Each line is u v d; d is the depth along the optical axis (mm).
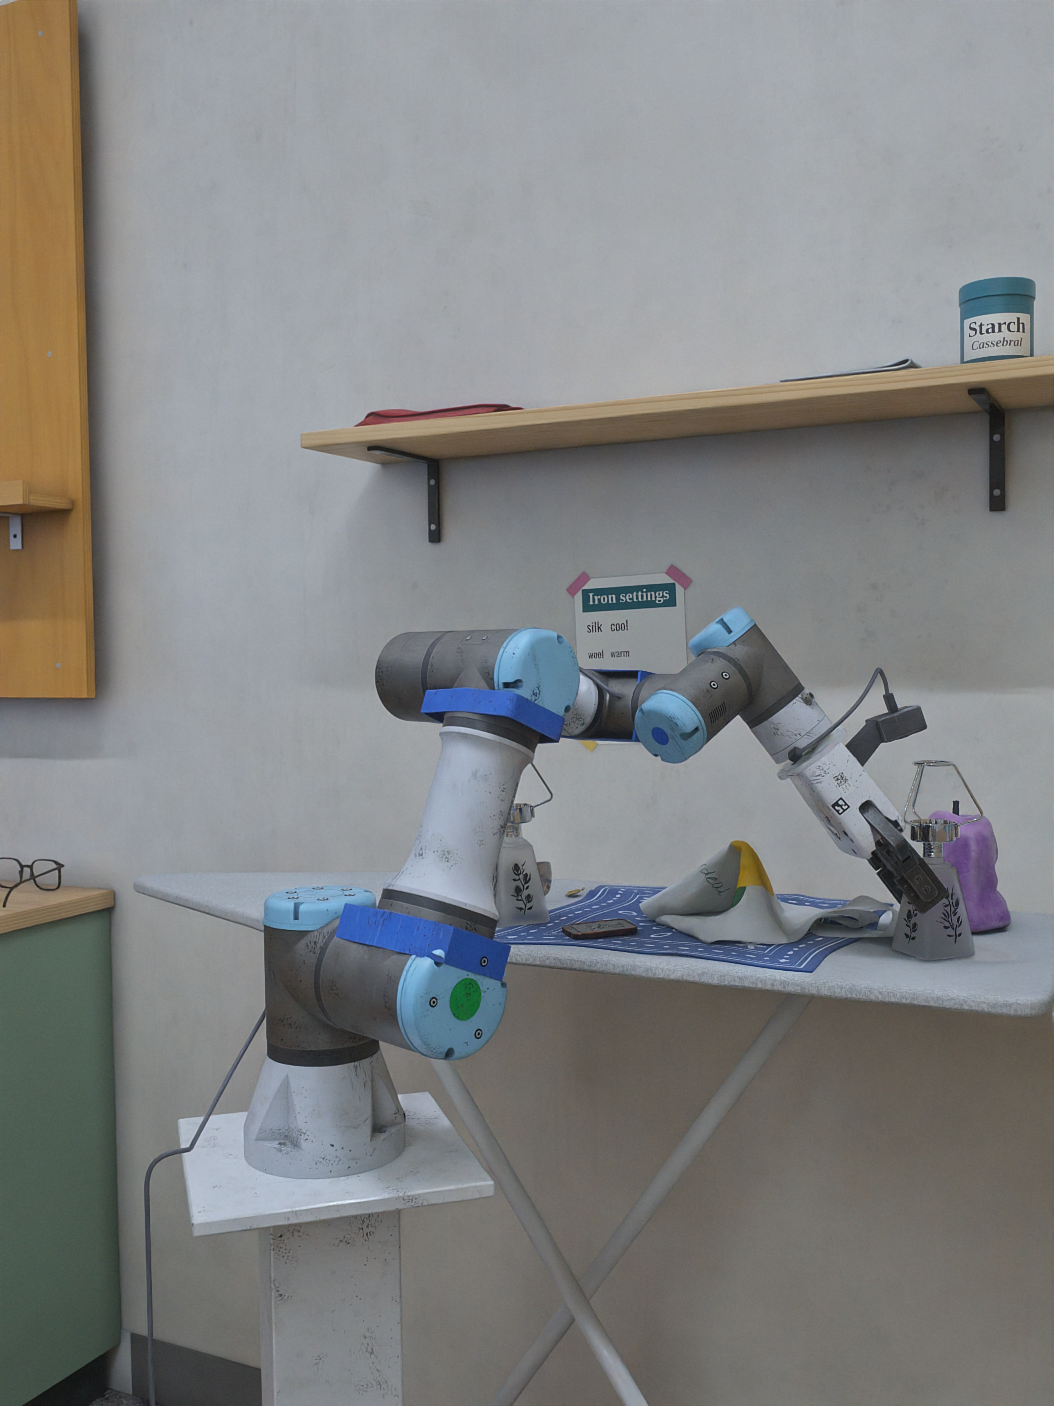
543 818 1761
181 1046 2056
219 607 1988
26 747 2177
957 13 1488
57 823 2153
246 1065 2001
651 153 1656
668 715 1143
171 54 1984
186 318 1992
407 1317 1891
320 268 1882
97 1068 2086
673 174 1644
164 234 2004
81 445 2024
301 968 1023
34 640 2082
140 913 2082
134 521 2054
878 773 1563
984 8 1476
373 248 1841
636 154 1664
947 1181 1547
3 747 2201
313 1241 1036
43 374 2050
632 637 1693
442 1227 1858
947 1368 1556
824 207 1563
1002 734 1499
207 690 2004
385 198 1830
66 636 2052
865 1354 1599
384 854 1875
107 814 2104
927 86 1506
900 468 1537
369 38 1830
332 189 1867
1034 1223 1506
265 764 1962
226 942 2008
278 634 1941
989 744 1506
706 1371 1691
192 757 2023
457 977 950
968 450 1503
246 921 1490
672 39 1637
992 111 1476
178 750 2034
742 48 1599
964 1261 1542
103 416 2073
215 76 1950
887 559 1548
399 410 1729
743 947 1281
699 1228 1687
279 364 1920
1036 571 1476
